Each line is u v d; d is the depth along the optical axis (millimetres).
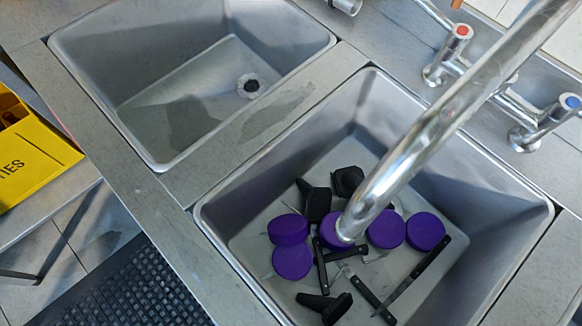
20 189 1035
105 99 786
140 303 1246
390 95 609
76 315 1229
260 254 690
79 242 1341
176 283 1279
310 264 649
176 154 782
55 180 1109
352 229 242
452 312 494
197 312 1238
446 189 664
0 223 1045
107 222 1378
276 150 545
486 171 550
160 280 1282
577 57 464
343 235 266
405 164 190
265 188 639
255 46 892
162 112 830
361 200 209
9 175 975
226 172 505
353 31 633
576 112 440
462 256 680
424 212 707
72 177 1115
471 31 497
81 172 1124
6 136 887
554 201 501
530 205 525
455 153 578
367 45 619
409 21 618
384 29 638
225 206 552
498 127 550
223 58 908
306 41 699
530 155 529
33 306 1238
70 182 1108
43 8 641
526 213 538
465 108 189
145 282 1278
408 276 655
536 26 215
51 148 1017
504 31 505
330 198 719
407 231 690
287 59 808
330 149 788
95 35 668
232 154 518
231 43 931
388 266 686
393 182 195
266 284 666
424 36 615
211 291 433
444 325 481
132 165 506
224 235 651
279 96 566
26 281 1202
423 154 186
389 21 647
